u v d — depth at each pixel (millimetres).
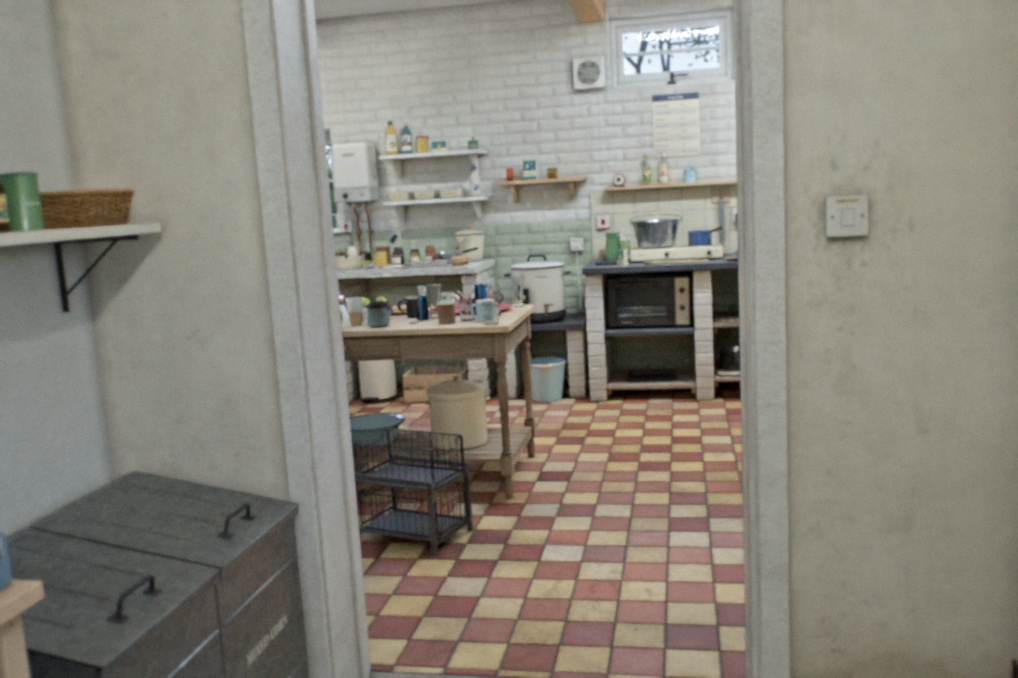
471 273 5847
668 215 6080
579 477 4298
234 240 2227
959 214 1924
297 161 2224
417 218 6405
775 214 1975
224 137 2189
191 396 2316
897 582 2071
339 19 6277
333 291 2397
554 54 6056
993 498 2004
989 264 1929
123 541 1941
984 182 1906
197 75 2177
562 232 6238
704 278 5559
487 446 4289
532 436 4631
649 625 2807
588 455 4648
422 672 2607
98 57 2214
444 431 4260
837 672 2129
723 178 5992
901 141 1922
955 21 1867
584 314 6207
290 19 2206
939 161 1915
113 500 2133
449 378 6000
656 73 6095
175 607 1710
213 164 2205
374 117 6343
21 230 1910
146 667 1645
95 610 1660
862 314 1991
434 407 4275
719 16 5953
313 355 2287
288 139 2176
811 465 2064
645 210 6102
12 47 2078
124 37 2194
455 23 6143
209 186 2216
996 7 1850
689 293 6150
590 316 5723
